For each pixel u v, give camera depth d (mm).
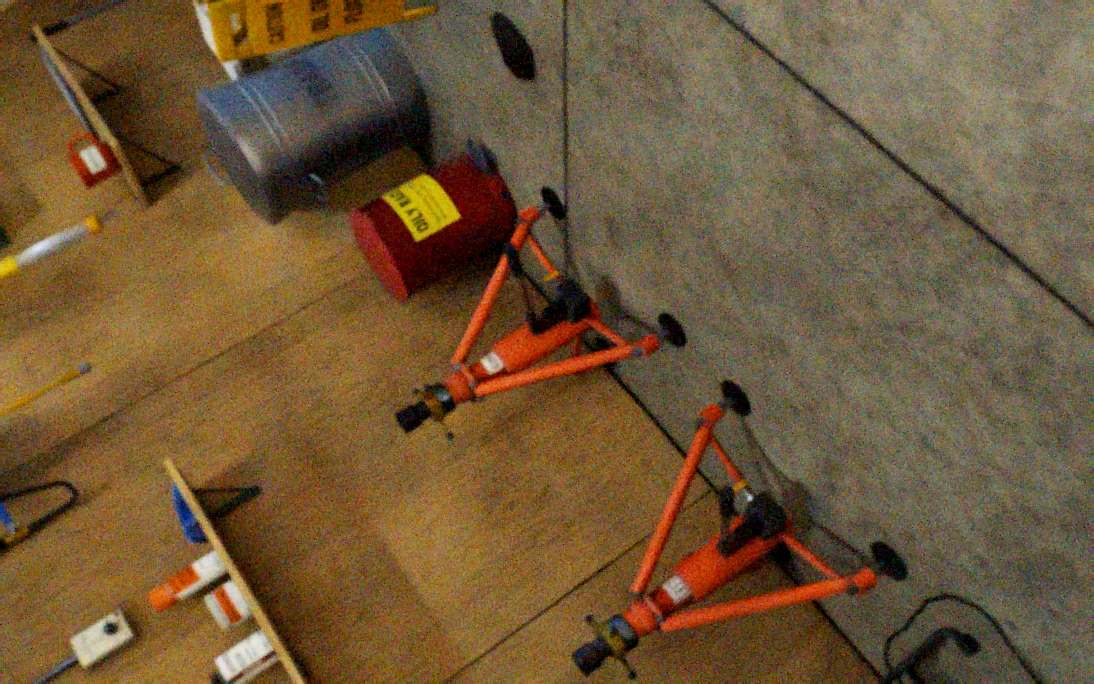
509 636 2771
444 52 2980
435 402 2681
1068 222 1424
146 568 2858
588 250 2861
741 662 2727
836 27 1601
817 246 1947
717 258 2286
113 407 3119
